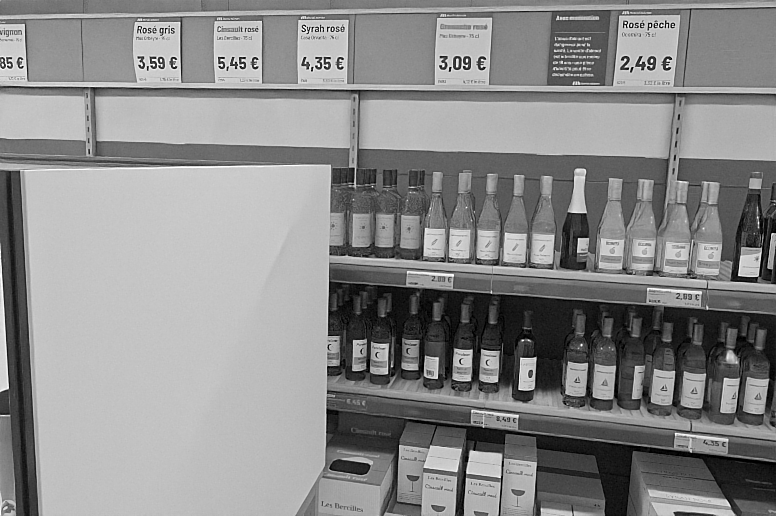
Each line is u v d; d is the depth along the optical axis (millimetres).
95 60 2845
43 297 709
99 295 809
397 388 2221
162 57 2753
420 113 2625
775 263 1916
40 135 3021
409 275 2068
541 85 2457
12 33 2903
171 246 979
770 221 1980
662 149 2448
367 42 2576
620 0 5233
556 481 2402
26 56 2916
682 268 1940
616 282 1941
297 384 1658
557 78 2431
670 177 2424
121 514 887
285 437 1586
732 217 2425
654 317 2186
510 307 2654
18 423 718
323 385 1916
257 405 1381
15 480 729
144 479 942
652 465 2256
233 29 2674
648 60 2348
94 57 2844
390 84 2580
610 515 2688
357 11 2558
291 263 1552
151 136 2899
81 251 769
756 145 2376
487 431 2751
